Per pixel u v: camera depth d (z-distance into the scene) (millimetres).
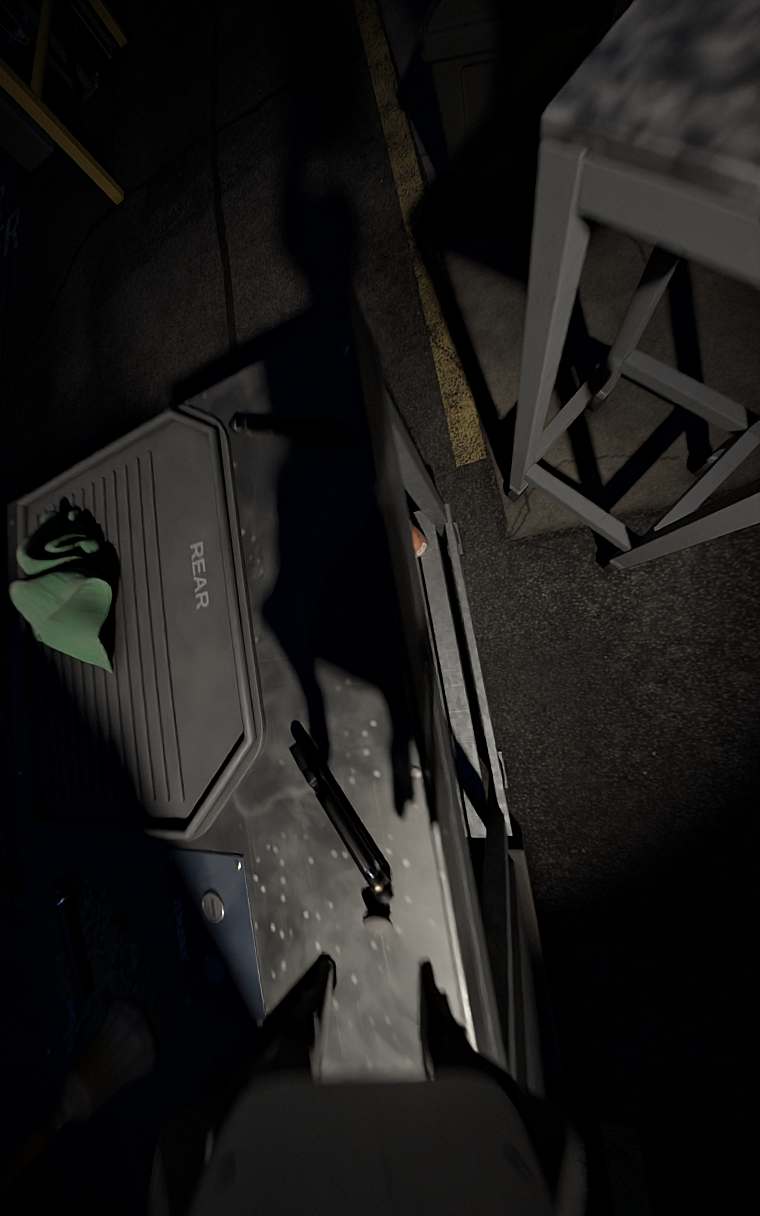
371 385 245
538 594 906
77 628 301
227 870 276
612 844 812
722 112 166
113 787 322
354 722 245
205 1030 278
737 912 719
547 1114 100
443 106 735
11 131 1944
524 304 958
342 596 255
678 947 752
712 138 167
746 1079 687
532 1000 622
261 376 296
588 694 851
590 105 190
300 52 1348
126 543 334
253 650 276
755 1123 673
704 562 783
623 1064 769
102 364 1668
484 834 675
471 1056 119
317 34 1323
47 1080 1544
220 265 1411
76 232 1880
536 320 354
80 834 348
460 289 1028
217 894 278
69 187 1967
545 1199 70
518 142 767
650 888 779
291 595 271
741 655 749
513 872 762
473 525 975
